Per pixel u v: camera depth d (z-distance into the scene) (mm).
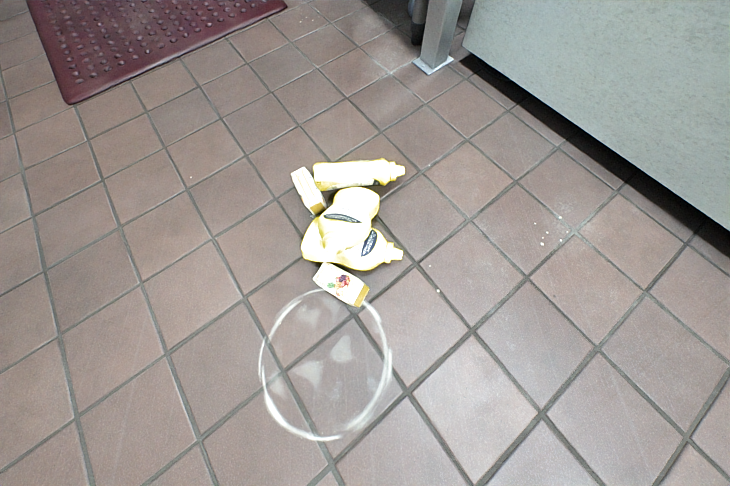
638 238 477
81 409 390
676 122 407
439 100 630
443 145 574
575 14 430
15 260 489
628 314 427
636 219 492
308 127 605
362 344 417
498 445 362
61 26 771
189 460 362
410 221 502
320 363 407
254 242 492
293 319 435
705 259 460
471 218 503
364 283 412
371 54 705
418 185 535
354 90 650
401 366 402
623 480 343
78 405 392
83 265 482
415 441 365
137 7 802
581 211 502
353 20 770
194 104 645
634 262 459
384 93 643
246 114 626
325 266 430
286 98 645
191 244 494
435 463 355
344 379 398
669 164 445
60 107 653
